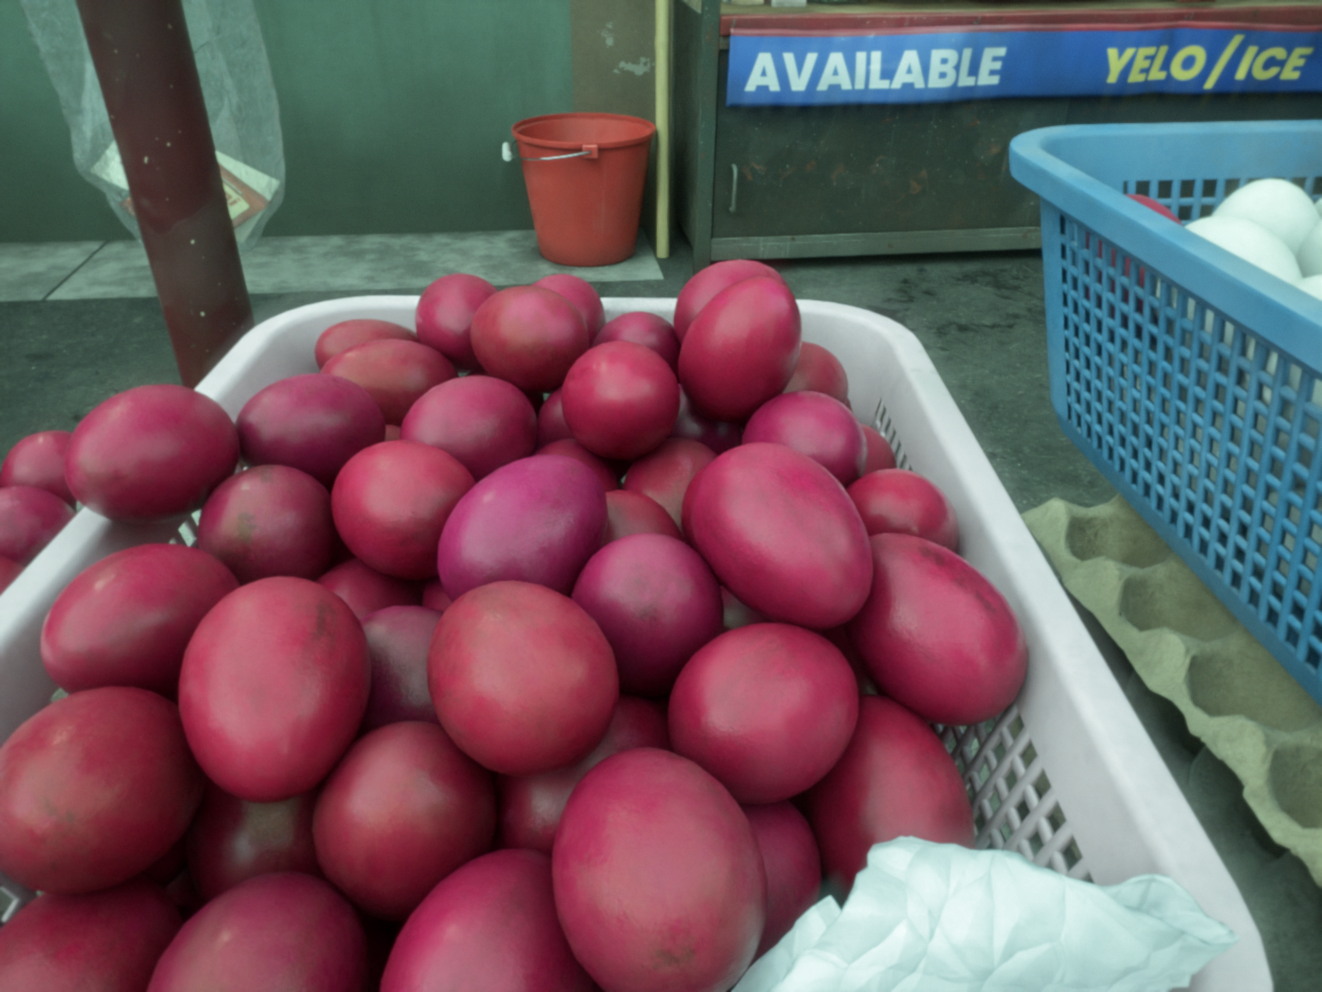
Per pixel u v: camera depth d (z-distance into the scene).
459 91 2.019
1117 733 0.243
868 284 1.905
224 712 0.218
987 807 0.287
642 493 0.354
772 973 0.196
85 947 0.210
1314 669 0.309
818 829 0.260
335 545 0.323
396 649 0.264
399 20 1.937
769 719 0.229
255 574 0.303
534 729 0.216
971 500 0.338
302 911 0.210
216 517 0.303
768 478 0.262
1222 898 0.204
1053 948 0.172
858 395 0.477
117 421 0.297
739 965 0.188
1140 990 0.182
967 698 0.263
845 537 0.256
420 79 1.997
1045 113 1.869
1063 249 0.423
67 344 1.619
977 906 0.176
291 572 0.308
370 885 0.223
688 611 0.258
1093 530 0.459
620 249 1.978
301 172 2.060
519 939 0.199
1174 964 0.177
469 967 0.192
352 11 1.919
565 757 0.222
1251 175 0.465
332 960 0.206
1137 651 0.387
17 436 1.351
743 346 0.354
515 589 0.237
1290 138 0.461
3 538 0.381
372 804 0.221
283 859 0.246
